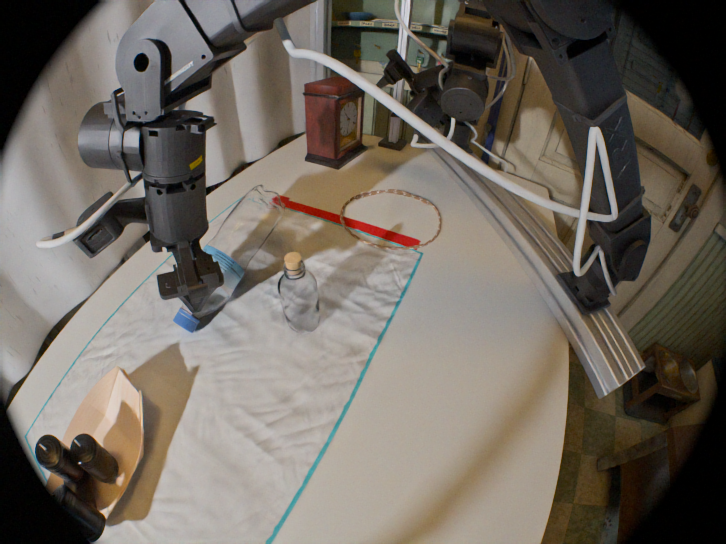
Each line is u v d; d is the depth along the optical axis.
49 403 0.197
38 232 0.213
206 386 0.260
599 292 0.277
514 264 0.407
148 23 0.091
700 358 0.762
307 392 0.266
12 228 0.174
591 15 0.075
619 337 0.268
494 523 0.177
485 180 0.506
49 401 0.198
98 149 0.148
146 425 0.219
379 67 0.787
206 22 0.103
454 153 0.147
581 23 0.081
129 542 0.127
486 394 0.269
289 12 0.129
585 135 0.155
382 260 0.397
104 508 0.142
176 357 0.277
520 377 0.281
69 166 0.233
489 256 0.416
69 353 0.252
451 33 0.278
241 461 0.213
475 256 0.414
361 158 0.622
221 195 0.503
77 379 0.232
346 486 0.207
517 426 0.243
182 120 0.169
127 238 0.385
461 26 0.258
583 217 0.165
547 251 0.372
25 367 0.208
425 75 0.374
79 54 0.169
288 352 0.295
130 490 0.167
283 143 1.150
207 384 0.261
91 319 0.295
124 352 0.270
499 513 0.183
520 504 0.186
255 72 0.476
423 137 0.697
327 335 0.313
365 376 0.282
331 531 0.178
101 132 0.141
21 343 0.205
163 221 0.202
